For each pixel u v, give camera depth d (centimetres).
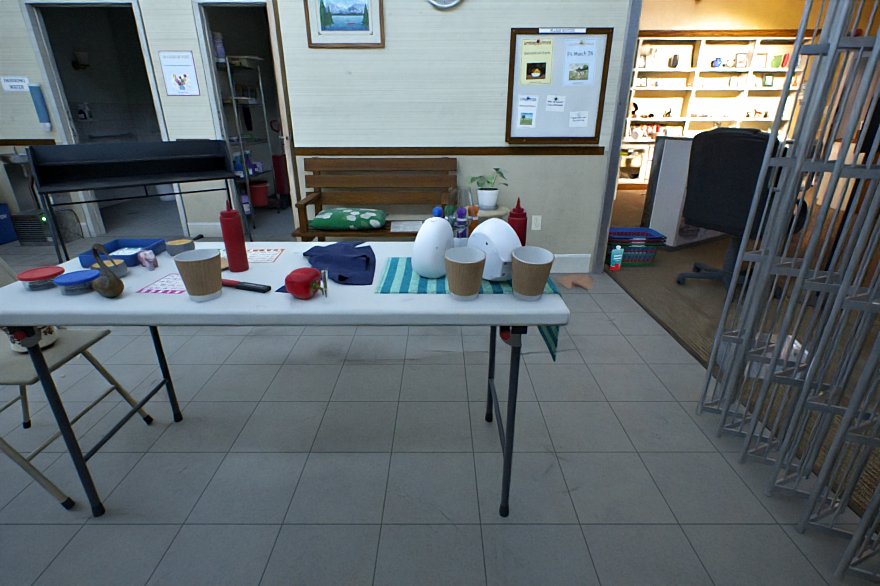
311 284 107.4
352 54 286.8
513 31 279.8
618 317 267.8
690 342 238.6
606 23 280.0
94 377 208.0
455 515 136.5
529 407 186.3
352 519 135.2
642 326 256.5
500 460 158.0
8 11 369.9
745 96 676.3
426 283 117.9
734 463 156.5
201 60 383.6
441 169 307.1
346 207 324.6
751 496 143.0
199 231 440.1
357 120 301.9
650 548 126.0
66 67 522.7
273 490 145.6
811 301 285.7
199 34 375.0
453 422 177.4
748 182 260.4
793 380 136.9
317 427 174.7
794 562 122.1
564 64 287.9
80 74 543.1
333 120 302.0
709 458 158.7
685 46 668.7
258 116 568.3
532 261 110.8
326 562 122.3
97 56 570.2
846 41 115.0
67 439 125.3
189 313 103.3
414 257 117.0
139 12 369.4
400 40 283.7
